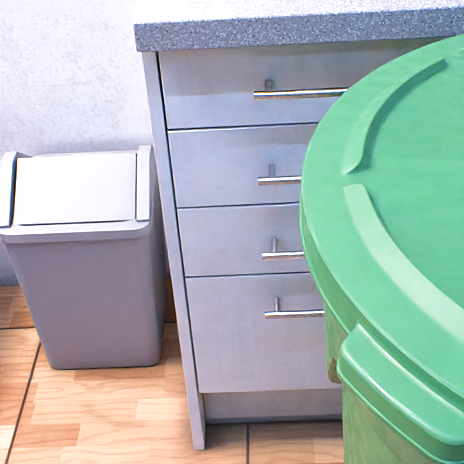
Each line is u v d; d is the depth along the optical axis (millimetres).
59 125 1731
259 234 1263
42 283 1589
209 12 1041
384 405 524
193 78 1113
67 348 1700
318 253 626
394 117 782
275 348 1401
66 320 1650
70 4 1580
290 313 1300
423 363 523
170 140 1169
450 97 809
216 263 1296
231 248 1279
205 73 1109
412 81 830
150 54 1094
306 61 1098
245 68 1105
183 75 1111
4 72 1662
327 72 1108
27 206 1545
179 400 1657
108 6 1582
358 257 613
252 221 1249
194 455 1544
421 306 564
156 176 1633
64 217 1534
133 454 1554
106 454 1557
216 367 1427
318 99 1131
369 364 542
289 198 1225
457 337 538
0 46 1630
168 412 1633
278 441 1560
